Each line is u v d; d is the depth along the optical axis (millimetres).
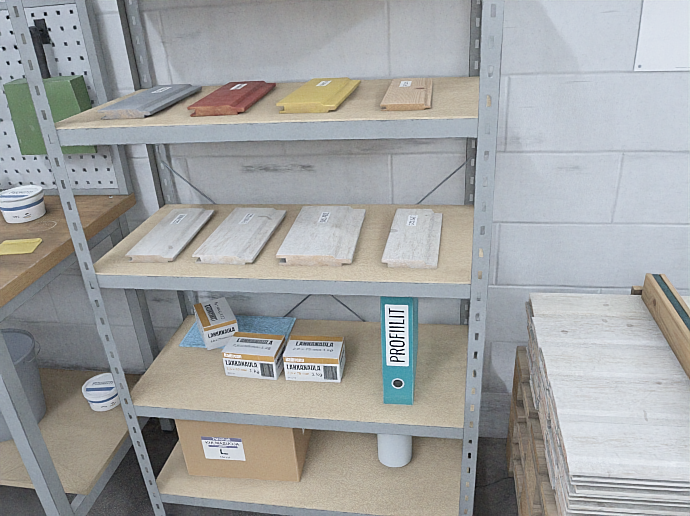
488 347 1783
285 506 1573
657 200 1494
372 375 1540
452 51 1412
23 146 1589
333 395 1476
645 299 1395
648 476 937
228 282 1266
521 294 1682
